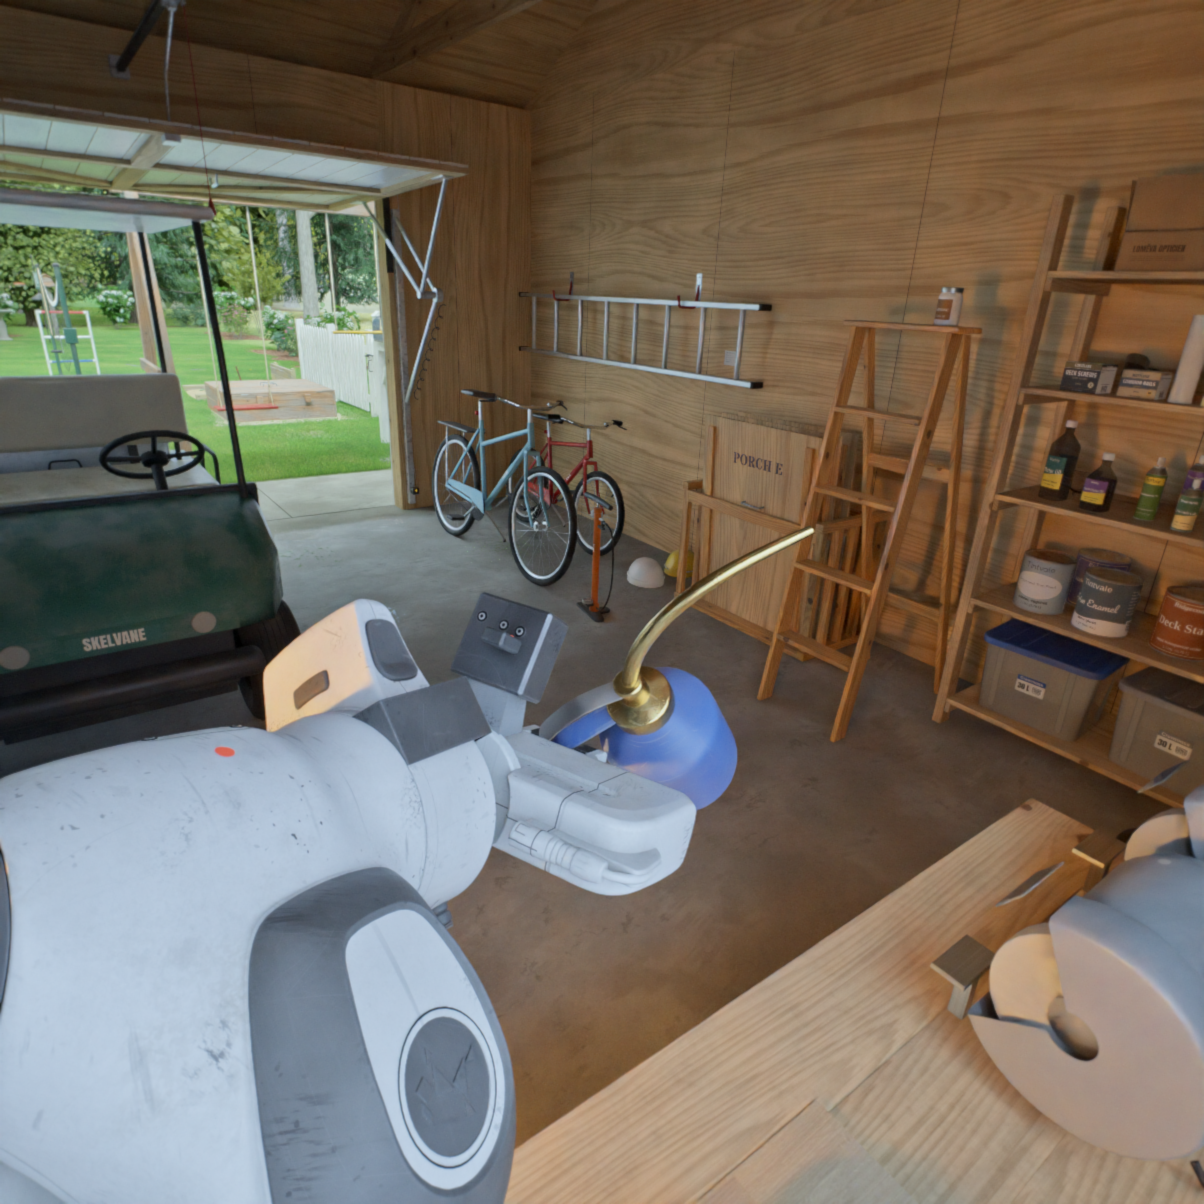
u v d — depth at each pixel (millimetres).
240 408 6608
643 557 4448
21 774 196
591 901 2094
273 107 4375
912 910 888
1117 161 2612
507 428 5946
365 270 28954
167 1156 170
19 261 20237
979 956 701
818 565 2981
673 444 4729
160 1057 174
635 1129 642
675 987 1844
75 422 3394
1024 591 2756
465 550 4838
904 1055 716
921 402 3356
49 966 164
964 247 3080
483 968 1872
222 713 2913
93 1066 168
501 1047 224
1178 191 2184
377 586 4200
